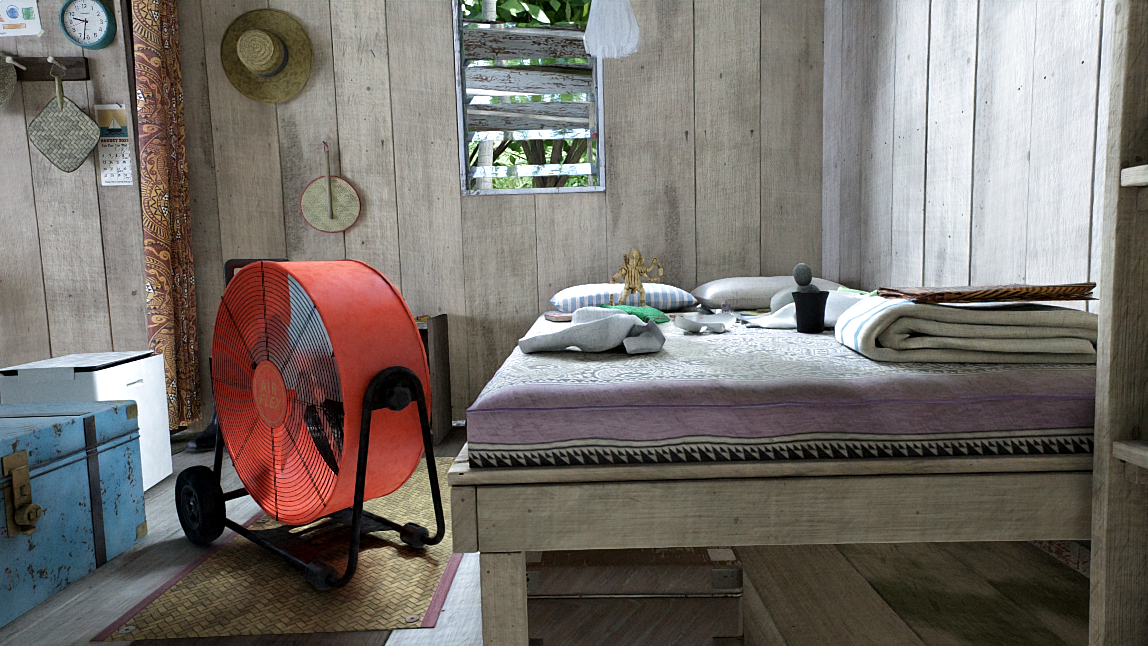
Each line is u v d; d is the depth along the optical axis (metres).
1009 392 0.977
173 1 2.800
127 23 2.727
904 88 2.180
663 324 2.020
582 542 0.966
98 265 2.968
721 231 2.949
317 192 2.922
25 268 2.971
